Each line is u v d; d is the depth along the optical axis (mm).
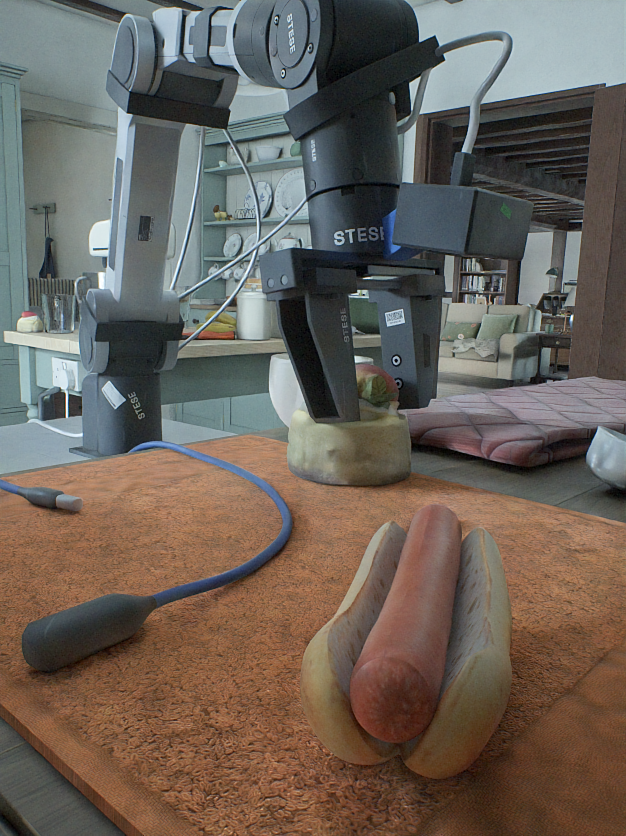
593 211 3261
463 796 166
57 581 277
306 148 416
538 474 482
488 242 365
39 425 938
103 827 159
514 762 179
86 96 4212
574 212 9077
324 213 411
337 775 172
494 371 7783
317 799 164
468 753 148
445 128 4002
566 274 10256
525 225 391
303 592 274
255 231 4851
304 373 406
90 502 378
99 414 771
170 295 763
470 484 452
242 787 167
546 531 354
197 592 259
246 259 4650
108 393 756
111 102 4332
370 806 162
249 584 280
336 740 152
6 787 170
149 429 772
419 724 143
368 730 147
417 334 456
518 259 397
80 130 6248
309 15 392
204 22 515
